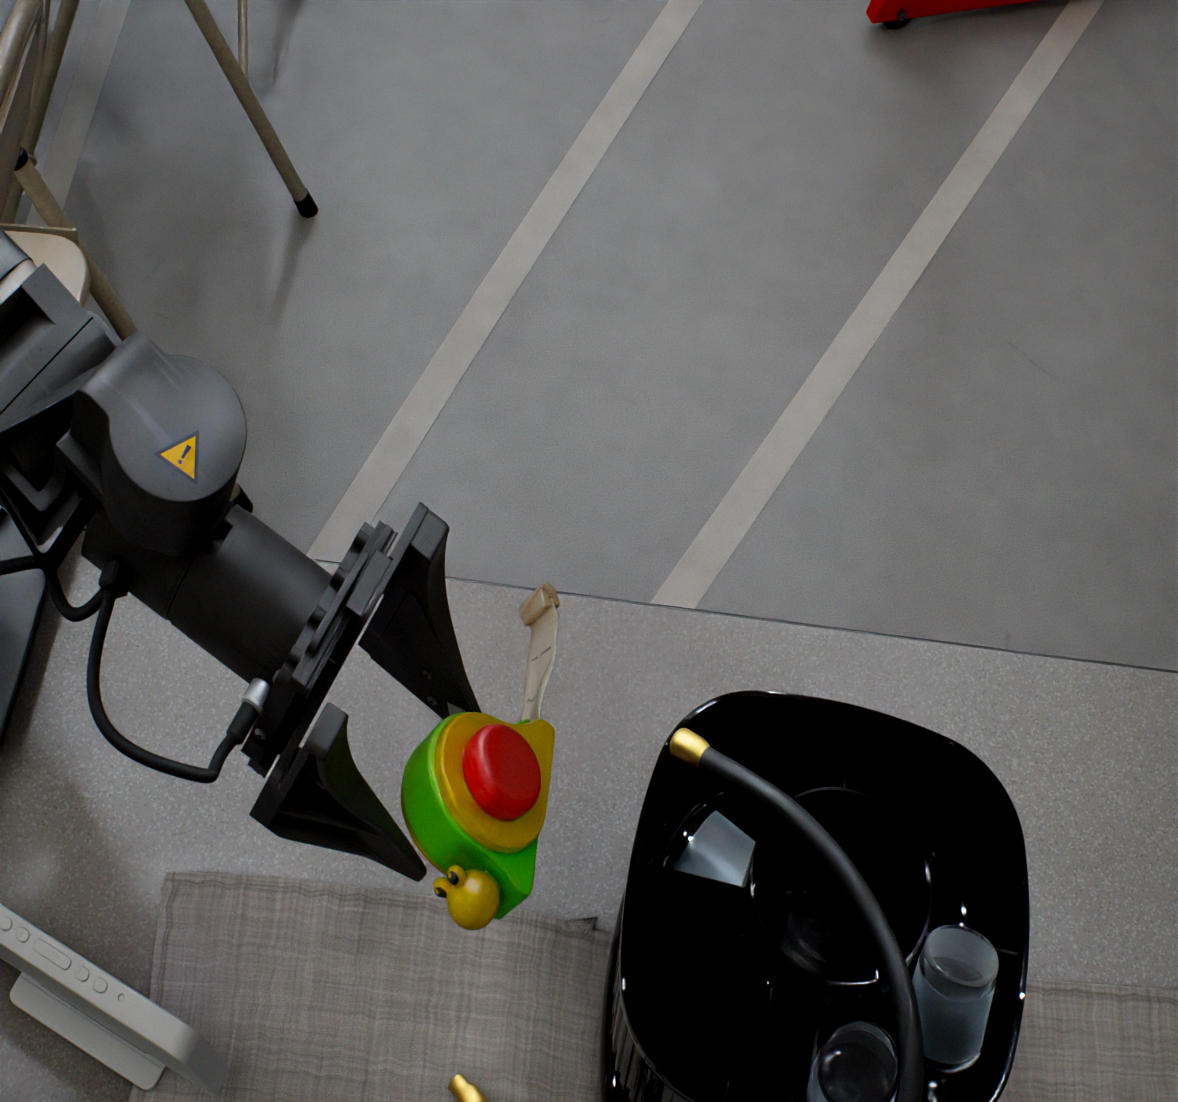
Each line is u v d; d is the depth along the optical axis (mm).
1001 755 1079
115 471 621
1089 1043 980
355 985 958
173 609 690
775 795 796
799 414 2171
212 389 638
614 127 2415
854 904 771
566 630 1097
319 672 666
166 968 951
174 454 622
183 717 1037
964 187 2424
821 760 910
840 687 1095
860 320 2266
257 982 952
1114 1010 992
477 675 1074
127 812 1000
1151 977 1006
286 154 2191
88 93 2361
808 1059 779
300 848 1000
